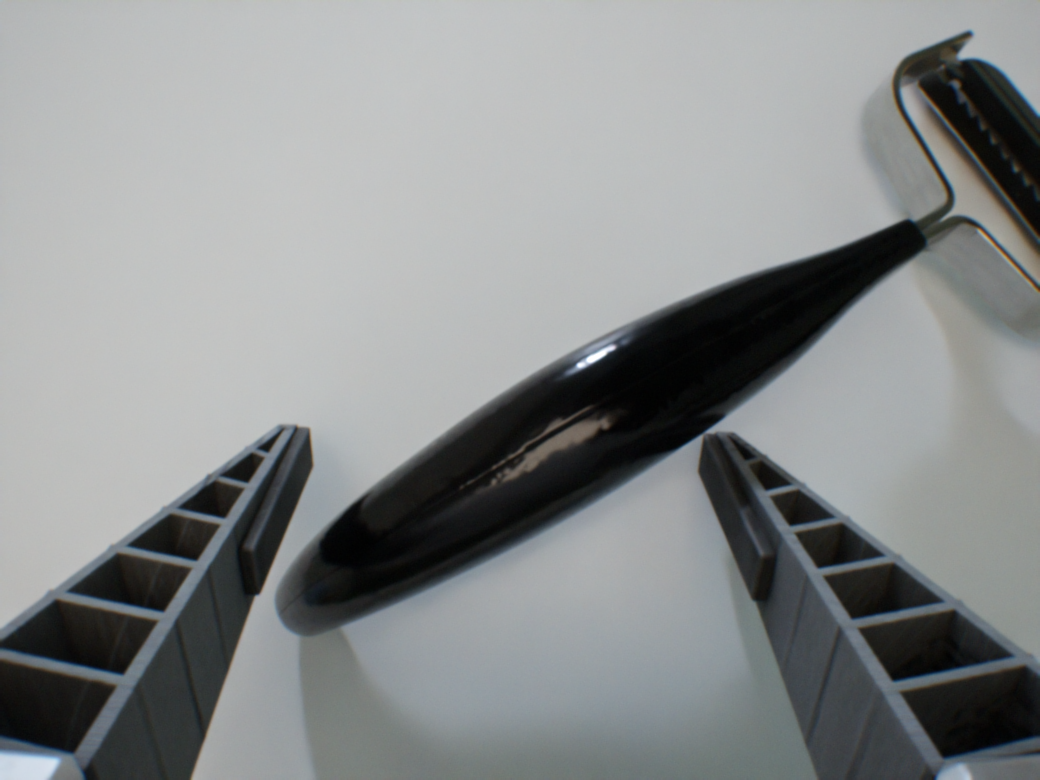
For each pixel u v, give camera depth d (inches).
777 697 4.77
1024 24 5.82
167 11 6.26
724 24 5.93
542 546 5.07
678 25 5.95
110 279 5.69
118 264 5.72
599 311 5.43
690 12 5.97
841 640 2.98
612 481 4.09
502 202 5.66
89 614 3.00
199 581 3.18
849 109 5.70
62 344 5.59
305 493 5.23
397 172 5.77
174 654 2.91
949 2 5.89
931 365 5.21
